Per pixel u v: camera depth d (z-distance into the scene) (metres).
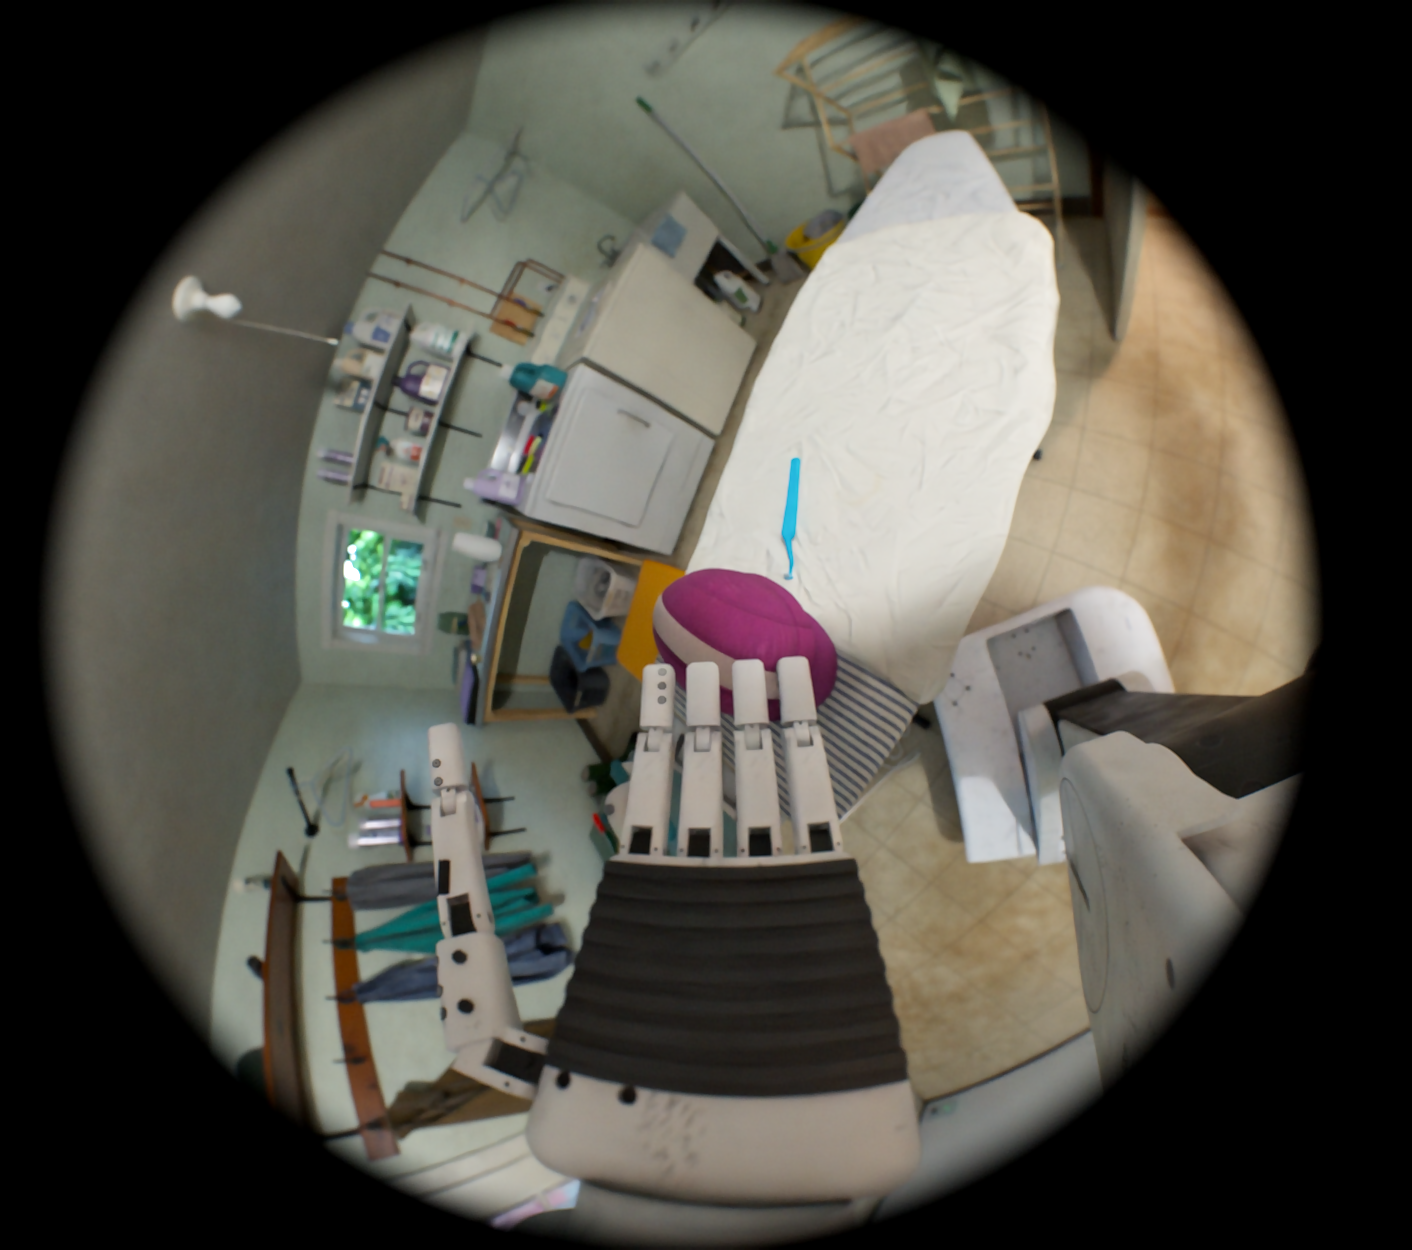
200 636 0.514
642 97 0.488
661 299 1.200
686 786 0.113
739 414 1.692
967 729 0.570
